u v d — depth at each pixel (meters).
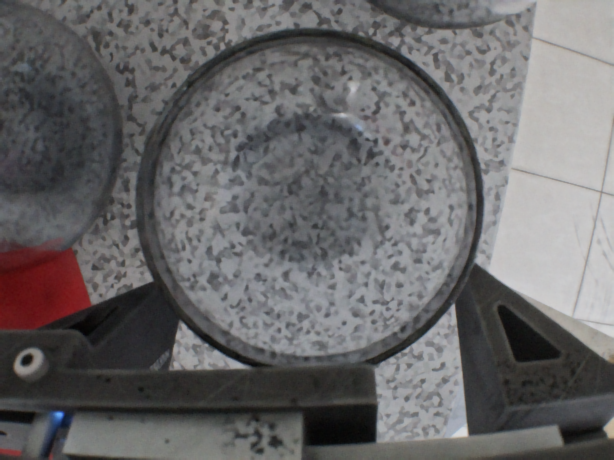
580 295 1.121
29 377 0.073
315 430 0.074
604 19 1.042
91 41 0.179
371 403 0.067
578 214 1.098
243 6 0.178
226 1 0.177
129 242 0.188
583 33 1.047
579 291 1.120
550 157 1.082
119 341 0.098
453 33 0.179
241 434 0.067
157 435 0.068
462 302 0.123
